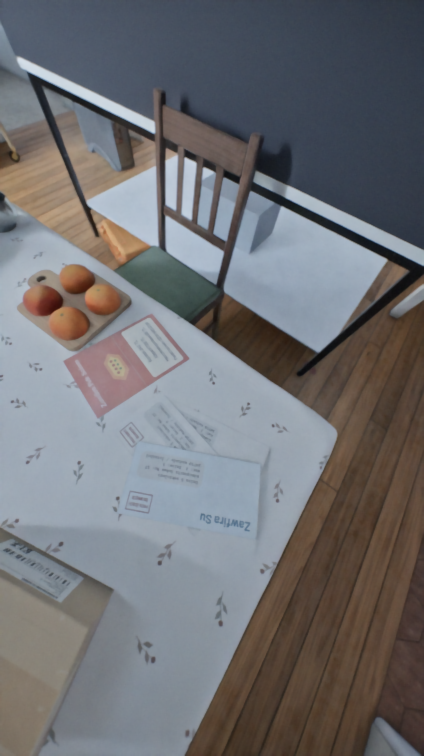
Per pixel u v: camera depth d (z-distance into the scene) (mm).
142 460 377
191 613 307
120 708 268
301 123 547
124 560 325
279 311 1210
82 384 430
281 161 625
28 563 285
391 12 382
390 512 1040
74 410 410
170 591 315
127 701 270
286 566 932
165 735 261
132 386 435
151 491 359
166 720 266
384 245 616
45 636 230
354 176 553
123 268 937
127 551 330
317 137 546
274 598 887
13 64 2753
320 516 1015
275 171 651
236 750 724
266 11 463
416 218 537
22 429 390
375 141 493
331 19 422
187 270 956
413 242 570
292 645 834
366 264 1415
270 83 532
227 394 442
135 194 1571
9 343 457
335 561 951
